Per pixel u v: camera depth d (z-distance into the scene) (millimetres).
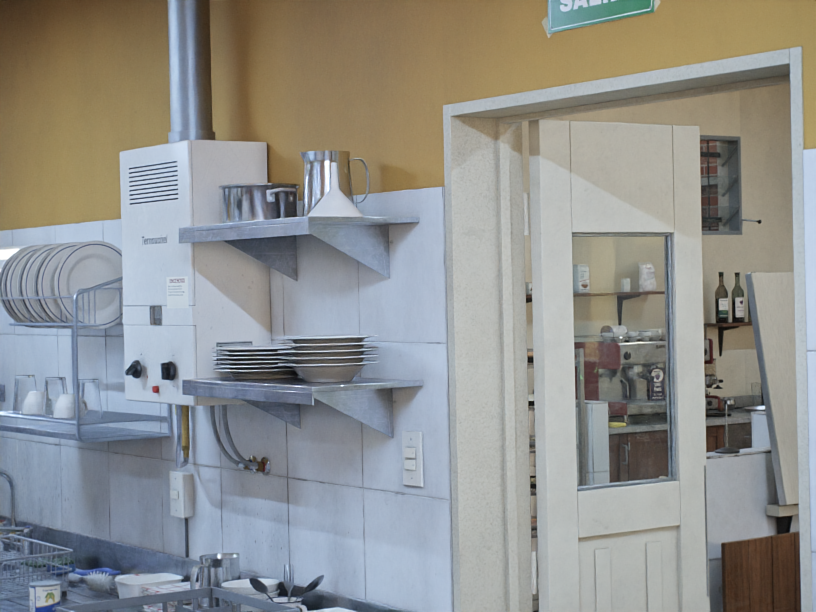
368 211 4011
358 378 3995
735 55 3083
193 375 4251
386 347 3966
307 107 4223
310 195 3911
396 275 3927
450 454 3785
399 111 3913
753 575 5813
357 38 4042
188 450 4701
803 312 2964
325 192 3897
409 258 3885
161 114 4832
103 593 4844
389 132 3946
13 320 5160
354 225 3893
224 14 4537
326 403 3849
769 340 6026
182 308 4285
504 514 3831
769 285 6073
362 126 4034
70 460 5350
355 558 4088
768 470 6022
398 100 3915
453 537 3779
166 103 4806
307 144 4227
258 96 4408
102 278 4877
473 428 3786
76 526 5325
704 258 10815
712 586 5869
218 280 4288
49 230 5437
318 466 4209
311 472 4235
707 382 10298
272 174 4362
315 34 4187
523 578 3860
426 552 3858
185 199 4260
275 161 4349
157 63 4844
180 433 4512
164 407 4845
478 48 3676
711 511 5870
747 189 11026
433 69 3806
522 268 3863
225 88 4542
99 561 5169
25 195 5593
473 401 3786
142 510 4967
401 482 3930
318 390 3699
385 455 3978
